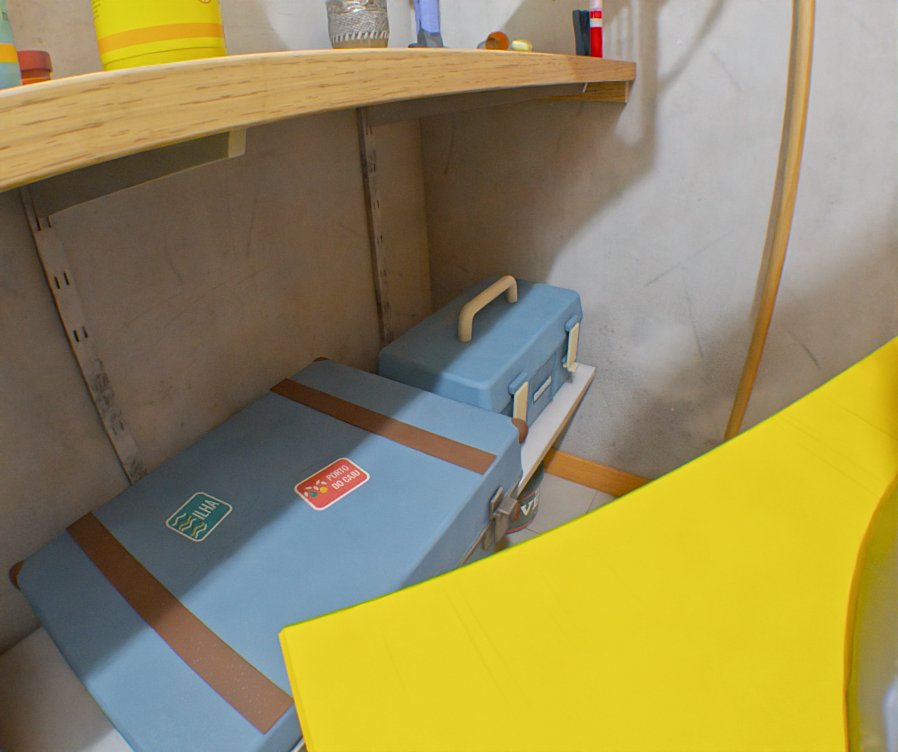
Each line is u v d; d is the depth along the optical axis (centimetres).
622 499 11.8
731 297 72.2
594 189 79.6
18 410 47.2
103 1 19.1
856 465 11.2
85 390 53.5
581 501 100.8
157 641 33.9
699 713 6.9
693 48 61.1
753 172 63.1
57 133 12.9
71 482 53.5
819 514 10.1
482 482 48.4
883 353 15.5
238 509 46.9
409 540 42.3
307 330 82.1
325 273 82.7
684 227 72.9
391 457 52.3
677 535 10.5
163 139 15.7
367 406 60.8
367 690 8.3
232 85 17.3
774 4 51.8
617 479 98.4
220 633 34.8
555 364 79.7
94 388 53.1
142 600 37.2
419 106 73.5
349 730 7.6
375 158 84.5
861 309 59.6
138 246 55.7
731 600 8.8
